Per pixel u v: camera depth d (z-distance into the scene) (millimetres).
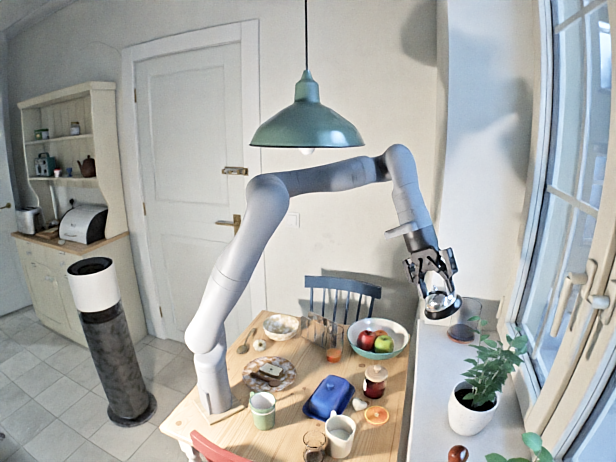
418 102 1421
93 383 1875
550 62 690
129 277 2267
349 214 1679
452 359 915
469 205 965
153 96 1895
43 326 2422
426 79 1380
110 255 2084
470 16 810
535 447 330
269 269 1928
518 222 921
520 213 912
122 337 1523
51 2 1938
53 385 1788
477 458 572
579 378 424
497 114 864
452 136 930
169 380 1992
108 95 1916
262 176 730
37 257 2106
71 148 2231
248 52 1600
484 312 1030
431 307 711
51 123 2258
